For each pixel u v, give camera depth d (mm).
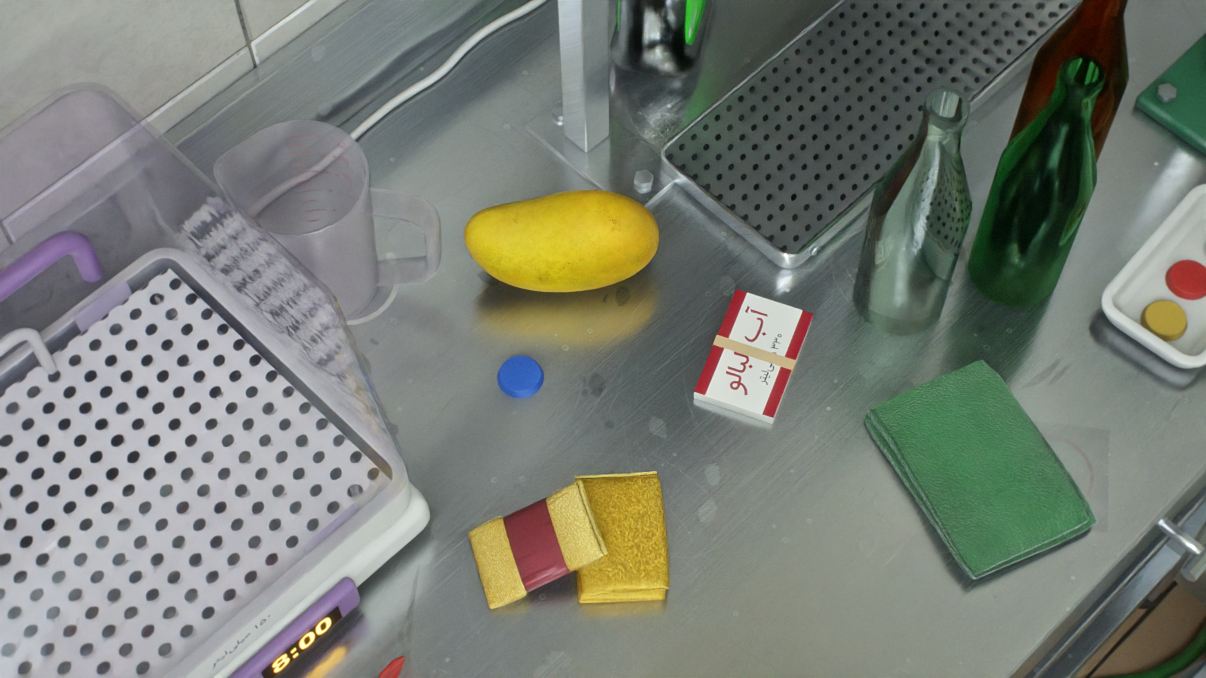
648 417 1239
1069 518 1185
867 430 1234
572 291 1268
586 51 1235
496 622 1169
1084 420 1238
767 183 1305
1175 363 1248
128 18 1134
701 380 1242
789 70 1353
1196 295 1275
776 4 1410
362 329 1272
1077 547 1193
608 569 1160
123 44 1147
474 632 1166
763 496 1211
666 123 1356
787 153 1317
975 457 1203
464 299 1284
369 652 1160
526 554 1167
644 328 1273
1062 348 1264
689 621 1169
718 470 1220
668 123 1356
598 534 1157
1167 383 1251
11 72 1090
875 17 1376
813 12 1406
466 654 1159
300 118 1311
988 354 1262
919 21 1374
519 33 1397
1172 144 1346
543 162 1340
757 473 1219
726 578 1183
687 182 1309
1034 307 1280
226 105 1242
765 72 1352
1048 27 1372
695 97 1368
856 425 1236
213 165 1271
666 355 1262
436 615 1172
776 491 1213
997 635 1165
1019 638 1164
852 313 1278
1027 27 1372
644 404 1244
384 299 1284
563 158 1337
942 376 1234
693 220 1315
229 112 1245
